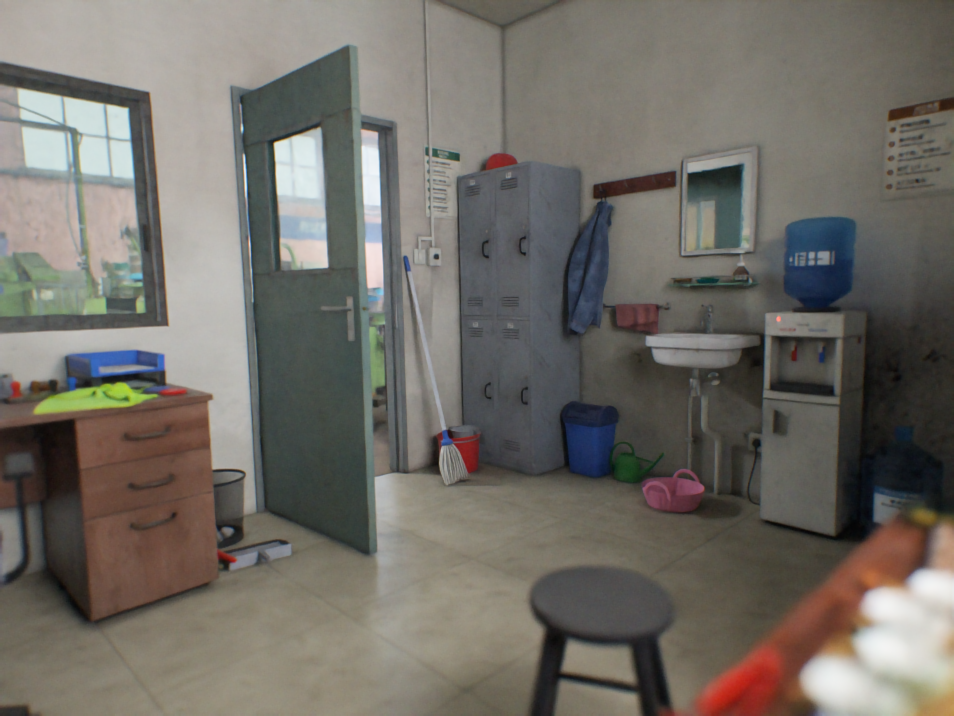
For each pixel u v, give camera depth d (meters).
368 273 14.203
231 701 1.696
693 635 1.969
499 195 3.689
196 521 2.286
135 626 2.096
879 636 0.564
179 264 2.838
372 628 2.042
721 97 3.174
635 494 3.327
